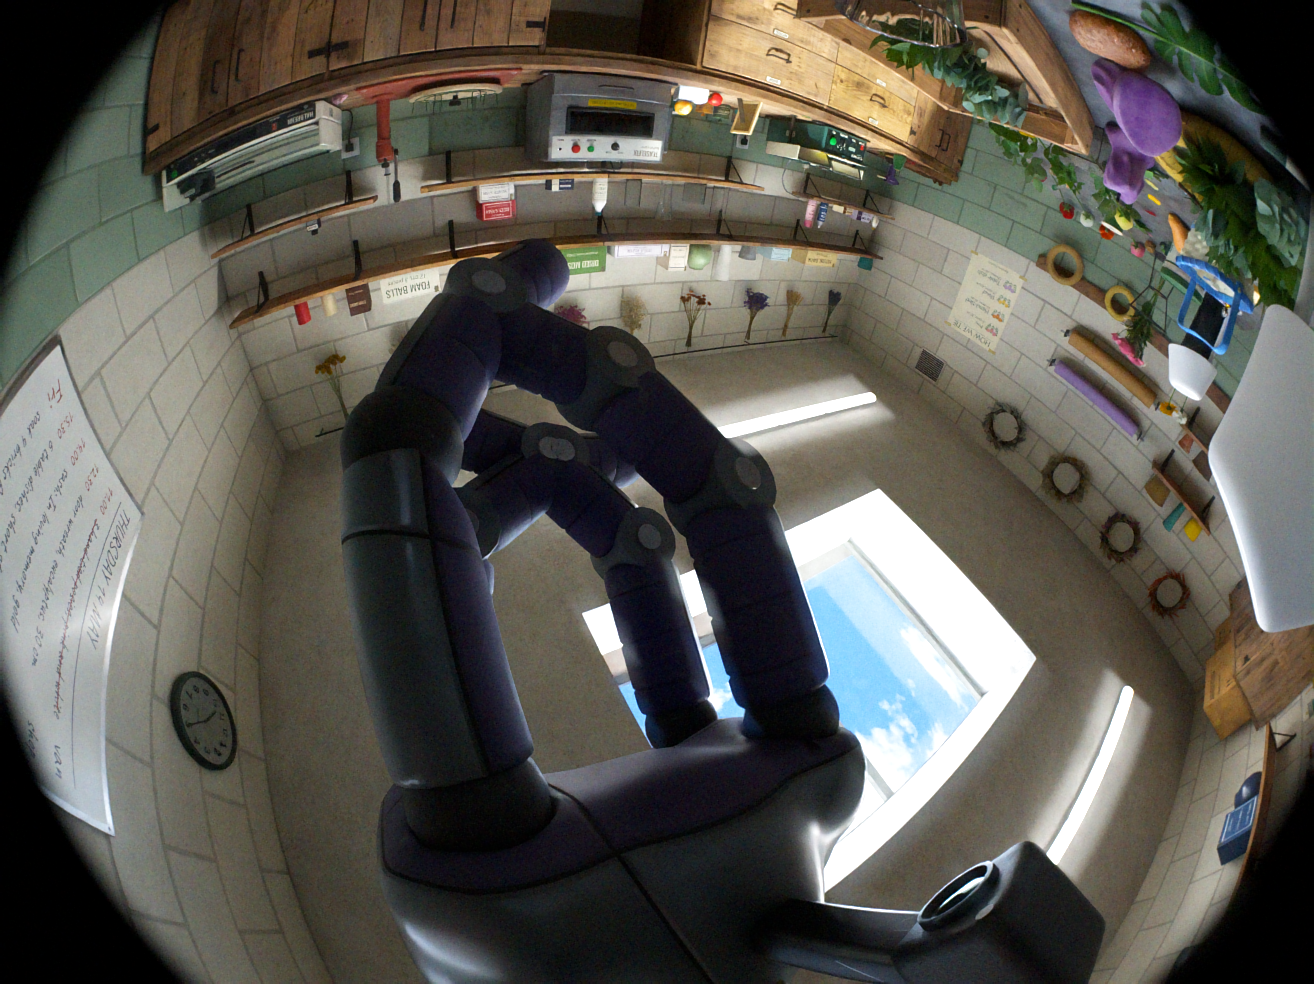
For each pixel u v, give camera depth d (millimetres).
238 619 970
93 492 332
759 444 2255
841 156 1699
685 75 1113
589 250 1861
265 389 1521
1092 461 1859
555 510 129
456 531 58
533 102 1225
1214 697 658
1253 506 67
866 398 2703
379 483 53
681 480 100
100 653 249
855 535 2343
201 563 826
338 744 920
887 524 2112
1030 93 313
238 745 677
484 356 77
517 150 1511
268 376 1497
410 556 51
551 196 1753
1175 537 1339
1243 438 77
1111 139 246
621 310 2402
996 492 2240
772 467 2129
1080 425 1891
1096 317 1590
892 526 2084
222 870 290
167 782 300
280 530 1438
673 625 124
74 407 251
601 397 97
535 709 1167
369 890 615
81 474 286
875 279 3006
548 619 1403
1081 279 1579
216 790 468
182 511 769
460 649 50
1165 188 261
